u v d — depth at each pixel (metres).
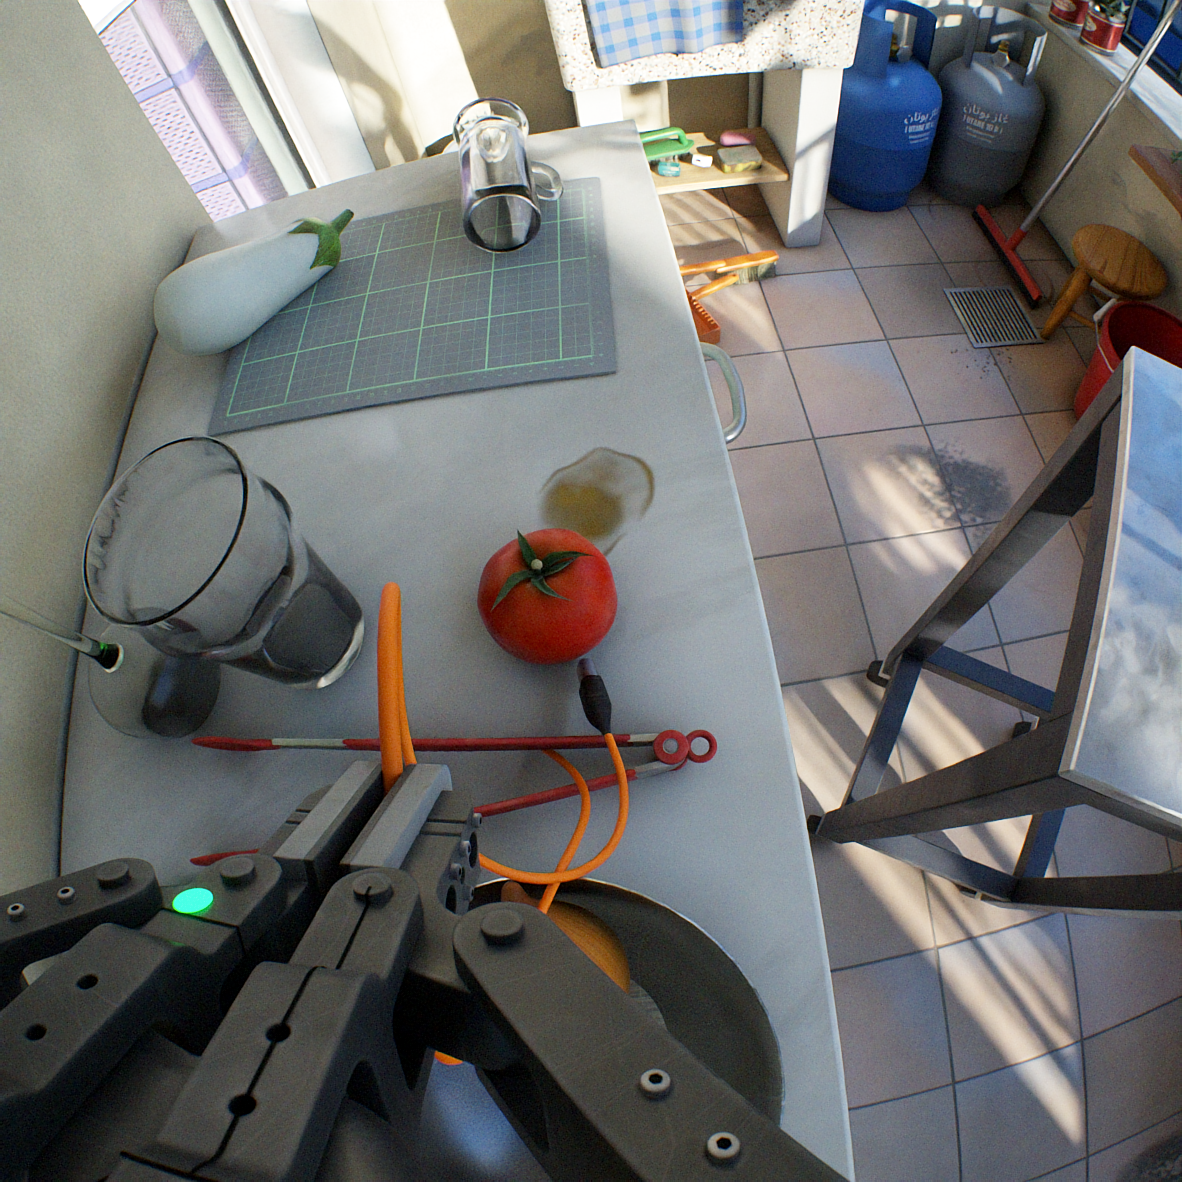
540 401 0.426
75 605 0.410
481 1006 0.066
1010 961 0.934
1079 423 0.487
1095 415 0.451
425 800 0.109
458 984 0.070
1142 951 0.891
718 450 0.397
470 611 0.373
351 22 1.082
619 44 1.050
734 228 1.667
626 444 0.405
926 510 1.284
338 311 0.484
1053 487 0.525
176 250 0.561
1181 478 0.357
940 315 1.482
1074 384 1.367
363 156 1.182
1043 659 1.135
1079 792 0.320
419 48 1.367
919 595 1.217
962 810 0.467
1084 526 1.228
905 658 0.966
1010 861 1.003
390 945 0.070
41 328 0.385
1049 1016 0.880
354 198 0.553
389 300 0.481
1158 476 0.359
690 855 0.309
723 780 0.322
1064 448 0.511
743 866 0.304
